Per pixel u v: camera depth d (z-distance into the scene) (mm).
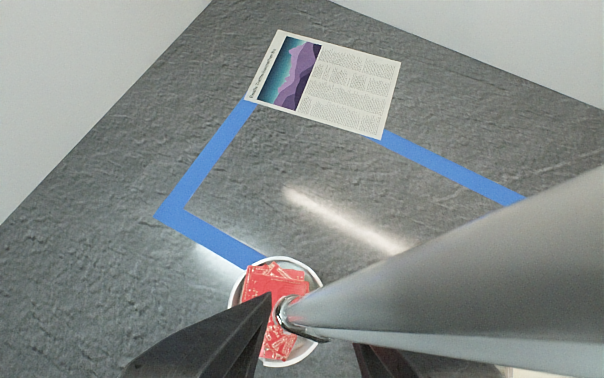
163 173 491
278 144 514
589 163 511
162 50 581
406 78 572
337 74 572
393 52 596
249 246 449
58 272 430
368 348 104
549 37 493
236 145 512
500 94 562
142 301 418
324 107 543
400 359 68
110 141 511
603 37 456
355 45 601
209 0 633
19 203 465
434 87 565
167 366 63
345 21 626
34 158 453
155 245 447
